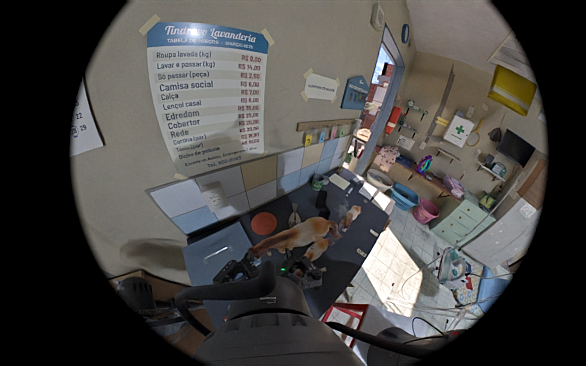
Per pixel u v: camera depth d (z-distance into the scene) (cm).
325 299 29.6
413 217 163.1
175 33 12.7
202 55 19.3
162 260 28.5
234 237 37.9
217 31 18.3
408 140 179.0
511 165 60.0
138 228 19.6
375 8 40.4
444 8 36.6
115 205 13.2
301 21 29.2
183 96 20.9
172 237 30.9
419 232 137.6
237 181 43.8
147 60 11.6
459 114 107.2
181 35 13.8
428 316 42.3
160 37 11.0
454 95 110.5
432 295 60.2
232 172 40.5
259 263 36.4
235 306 5.1
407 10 61.0
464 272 22.2
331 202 72.3
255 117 37.4
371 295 74.0
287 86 39.9
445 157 139.1
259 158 46.4
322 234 23.3
